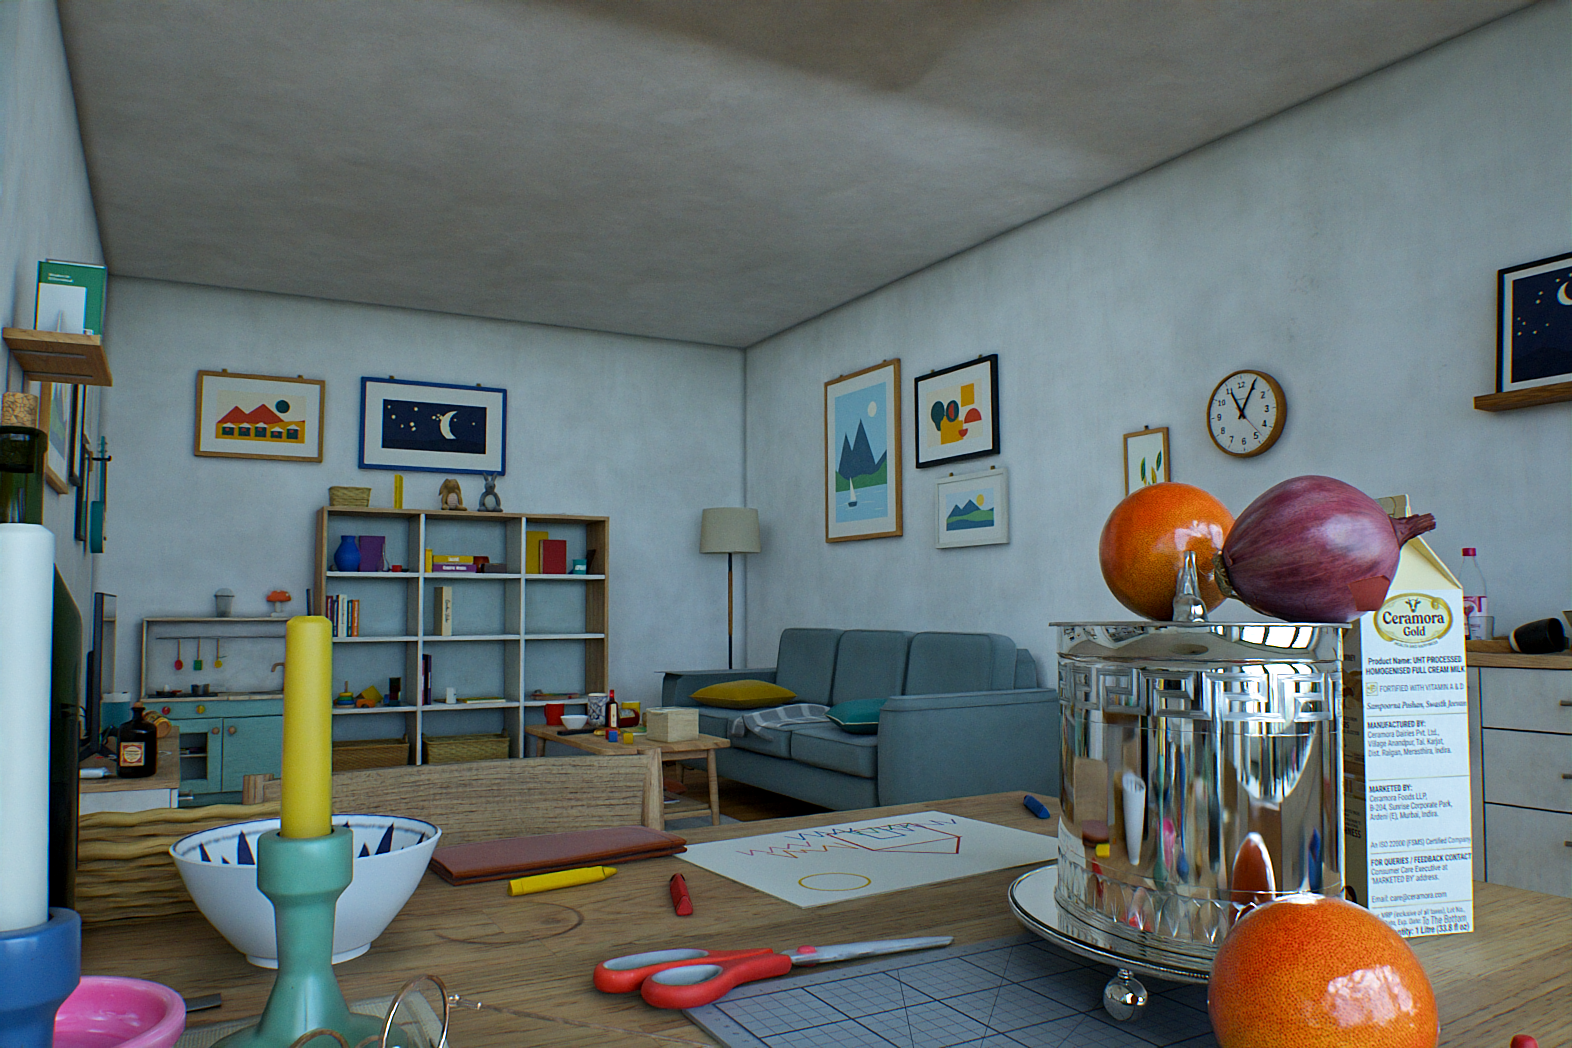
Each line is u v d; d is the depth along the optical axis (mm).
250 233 4794
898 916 702
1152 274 4137
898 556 5531
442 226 4756
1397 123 3283
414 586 5774
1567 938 617
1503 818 2533
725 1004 538
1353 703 649
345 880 468
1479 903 698
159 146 3850
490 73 3379
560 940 652
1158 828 516
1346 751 655
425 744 5728
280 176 4159
